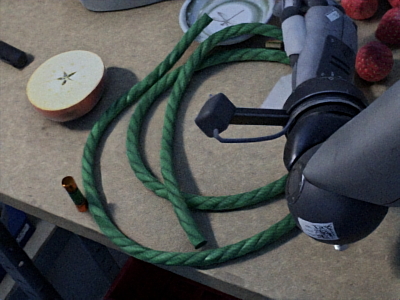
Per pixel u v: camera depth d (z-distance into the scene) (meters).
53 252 1.372
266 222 0.583
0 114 0.738
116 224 0.617
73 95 0.675
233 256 0.563
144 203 0.624
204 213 0.603
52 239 1.359
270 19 0.701
